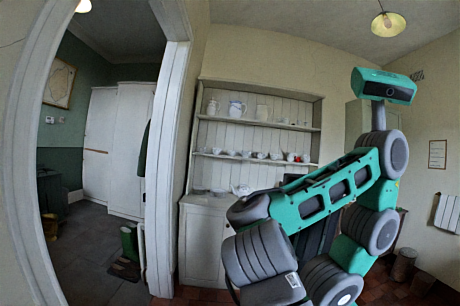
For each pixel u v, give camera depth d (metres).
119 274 1.062
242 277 0.142
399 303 0.629
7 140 0.107
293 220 0.223
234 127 1.658
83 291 0.696
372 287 0.975
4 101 0.101
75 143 2.239
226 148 1.646
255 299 0.120
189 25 0.946
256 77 1.736
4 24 0.066
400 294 0.723
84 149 2.441
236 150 1.651
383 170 0.234
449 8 0.451
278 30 1.743
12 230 0.097
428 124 1.132
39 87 0.161
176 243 1.293
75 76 1.967
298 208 0.233
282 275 0.134
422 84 1.178
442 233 0.722
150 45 2.537
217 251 1.199
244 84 1.489
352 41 1.578
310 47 1.790
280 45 1.768
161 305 0.881
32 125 0.158
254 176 1.651
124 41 2.327
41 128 1.464
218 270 1.192
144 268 1.116
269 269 0.139
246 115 1.668
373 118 0.382
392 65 1.641
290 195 0.231
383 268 1.209
